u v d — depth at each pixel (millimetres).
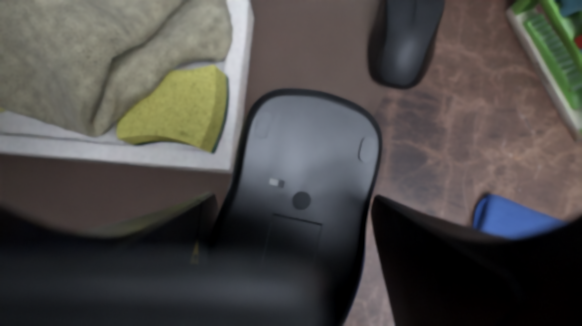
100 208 341
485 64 346
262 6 361
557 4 297
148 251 86
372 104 343
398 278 117
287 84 349
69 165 347
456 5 355
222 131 306
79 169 347
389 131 342
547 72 332
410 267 106
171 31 296
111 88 272
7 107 274
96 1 273
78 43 243
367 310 322
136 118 301
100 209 341
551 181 330
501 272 62
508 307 61
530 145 335
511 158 334
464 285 75
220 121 299
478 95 343
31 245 51
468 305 73
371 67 338
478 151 336
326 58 351
